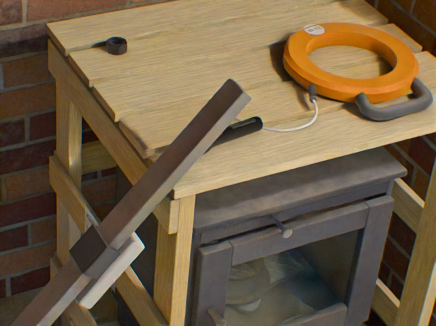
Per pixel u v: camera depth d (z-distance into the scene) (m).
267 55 2.061
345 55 2.085
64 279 1.741
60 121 2.197
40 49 2.290
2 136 2.370
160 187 1.695
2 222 2.508
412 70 1.993
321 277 2.405
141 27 2.108
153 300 1.947
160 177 1.700
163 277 1.877
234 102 1.668
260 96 1.944
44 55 2.303
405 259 2.451
